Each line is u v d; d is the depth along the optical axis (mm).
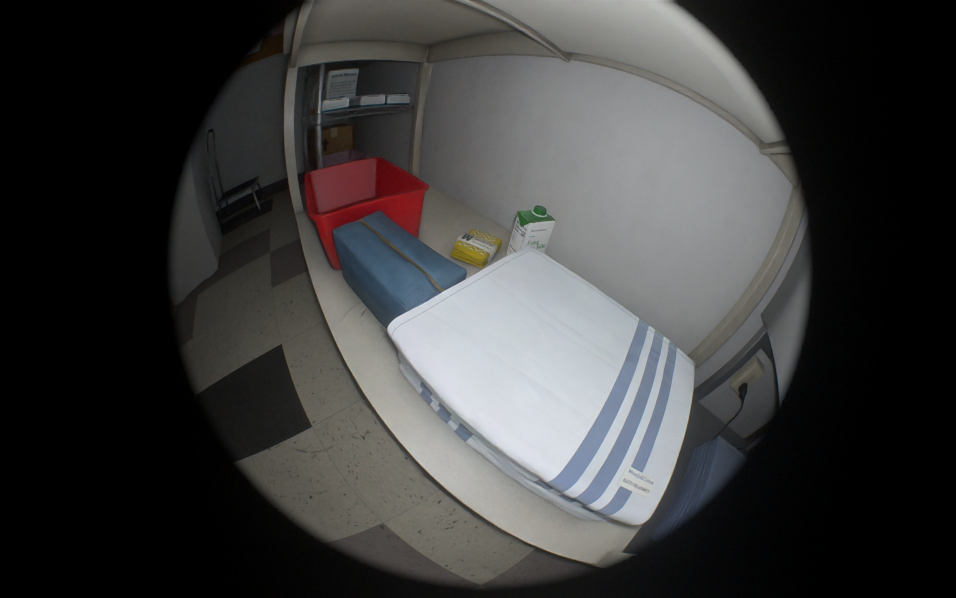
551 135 516
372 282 293
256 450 173
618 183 453
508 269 333
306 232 510
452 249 565
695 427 293
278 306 567
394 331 224
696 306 393
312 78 891
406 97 761
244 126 638
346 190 625
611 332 267
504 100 553
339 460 301
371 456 343
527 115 532
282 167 1169
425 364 200
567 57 316
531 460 141
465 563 140
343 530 130
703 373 394
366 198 696
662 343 261
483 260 520
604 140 430
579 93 409
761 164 154
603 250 547
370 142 1260
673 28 58
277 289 618
